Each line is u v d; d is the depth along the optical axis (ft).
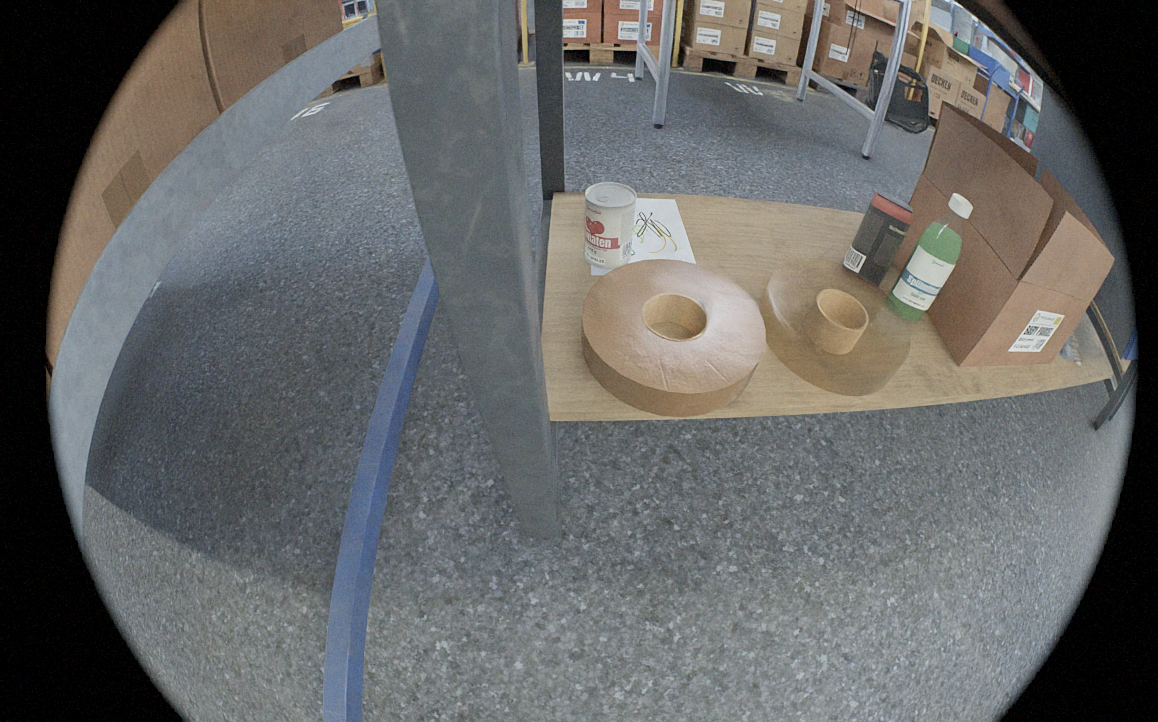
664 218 2.447
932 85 6.768
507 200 0.558
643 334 1.627
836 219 2.587
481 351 0.804
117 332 0.452
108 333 0.422
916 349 1.831
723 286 1.821
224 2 0.487
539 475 1.252
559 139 2.355
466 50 0.394
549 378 1.686
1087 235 0.890
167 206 0.567
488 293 0.690
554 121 2.263
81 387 0.328
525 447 1.109
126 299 0.475
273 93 0.863
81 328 0.328
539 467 1.207
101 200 0.350
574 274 2.094
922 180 1.900
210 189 0.710
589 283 2.053
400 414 1.759
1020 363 1.764
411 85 0.419
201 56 0.529
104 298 0.401
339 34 1.112
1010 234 1.280
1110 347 2.098
